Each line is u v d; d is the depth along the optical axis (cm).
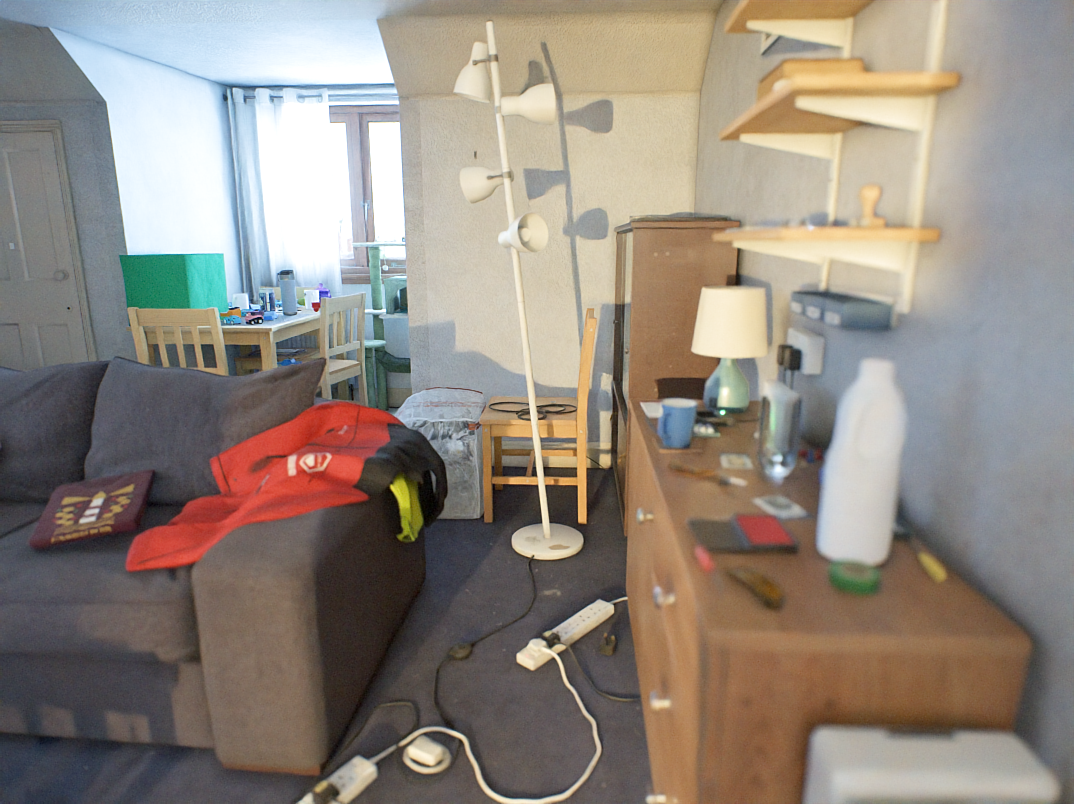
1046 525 78.6
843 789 68.8
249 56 345.3
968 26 95.3
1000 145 87.9
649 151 313.3
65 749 155.8
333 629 149.0
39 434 194.6
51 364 354.5
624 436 272.8
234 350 444.5
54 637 139.9
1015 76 84.9
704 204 293.1
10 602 145.7
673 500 120.0
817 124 129.9
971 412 93.9
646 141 312.4
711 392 181.2
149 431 191.3
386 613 185.6
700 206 302.6
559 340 336.4
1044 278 79.4
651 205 318.9
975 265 93.2
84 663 148.7
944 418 100.7
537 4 260.7
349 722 164.8
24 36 289.1
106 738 153.2
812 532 106.7
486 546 259.9
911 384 110.8
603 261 326.2
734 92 238.6
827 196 148.9
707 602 86.1
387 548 185.2
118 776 147.9
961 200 96.8
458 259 329.6
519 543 255.6
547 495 311.9
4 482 193.0
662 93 306.8
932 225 104.7
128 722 151.2
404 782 146.4
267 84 425.7
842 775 69.1
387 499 185.2
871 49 127.0
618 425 311.1
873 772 69.0
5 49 295.4
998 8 88.5
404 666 186.5
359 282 458.7
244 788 144.8
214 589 136.5
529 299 332.3
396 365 427.5
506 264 328.9
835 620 81.9
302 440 192.4
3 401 197.2
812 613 83.5
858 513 93.2
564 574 238.0
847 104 105.7
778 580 91.6
